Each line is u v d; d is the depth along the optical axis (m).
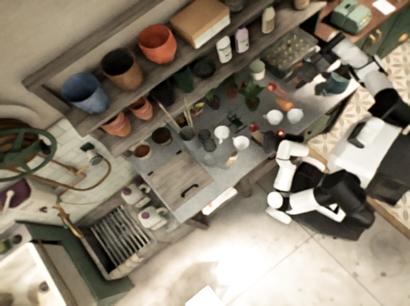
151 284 2.406
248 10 1.310
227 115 1.722
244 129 1.824
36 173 1.554
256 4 1.314
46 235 1.916
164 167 1.806
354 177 1.128
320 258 2.266
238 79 1.961
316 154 2.557
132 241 2.398
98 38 1.101
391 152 1.094
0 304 1.921
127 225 2.453
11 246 1.760
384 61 2.763
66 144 1.525
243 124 1.838
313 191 1.177
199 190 1.718
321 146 2.576
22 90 1.149
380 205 2.327
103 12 1.108
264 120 1.823
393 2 1.923
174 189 1.744
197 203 1.708
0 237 1.757
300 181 2.311
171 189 1.748
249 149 1.772
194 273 2.381
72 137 1.512
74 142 1.551
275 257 2.322
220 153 1.795
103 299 1.922
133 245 2.270
